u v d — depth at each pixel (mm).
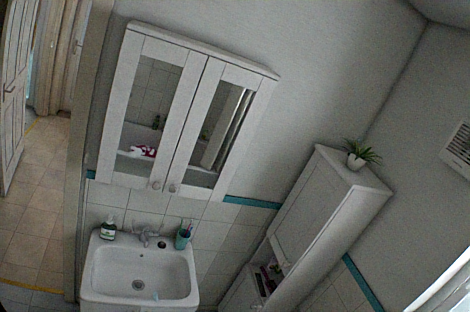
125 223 1332
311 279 1422
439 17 1035
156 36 793
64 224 1230
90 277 1055
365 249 1266
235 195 1427
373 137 1385
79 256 1377
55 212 2144
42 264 1697
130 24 754
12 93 1855
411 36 1188
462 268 946
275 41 1053
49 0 2652
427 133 1100
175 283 1344
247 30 1003
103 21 841
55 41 2842
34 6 1892
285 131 1294
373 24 1111
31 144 2706
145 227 1326
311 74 1170
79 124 1004
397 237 1124
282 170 1419
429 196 1032
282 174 1434
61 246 1904
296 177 1472
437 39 1111
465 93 958
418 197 1078
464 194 895
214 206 1420
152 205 1314
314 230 1229
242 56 1053
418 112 1161
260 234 1639
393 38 1171
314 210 1271
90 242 1198
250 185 1417
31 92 3206
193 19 934
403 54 1232
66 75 3361
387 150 1286
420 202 1064
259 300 1497
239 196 1438
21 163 2405
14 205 1976
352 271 1287
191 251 1427
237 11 956
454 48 1025
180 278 1356
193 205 1380
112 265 1275
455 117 987
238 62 905
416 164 1122
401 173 1185
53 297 1541
